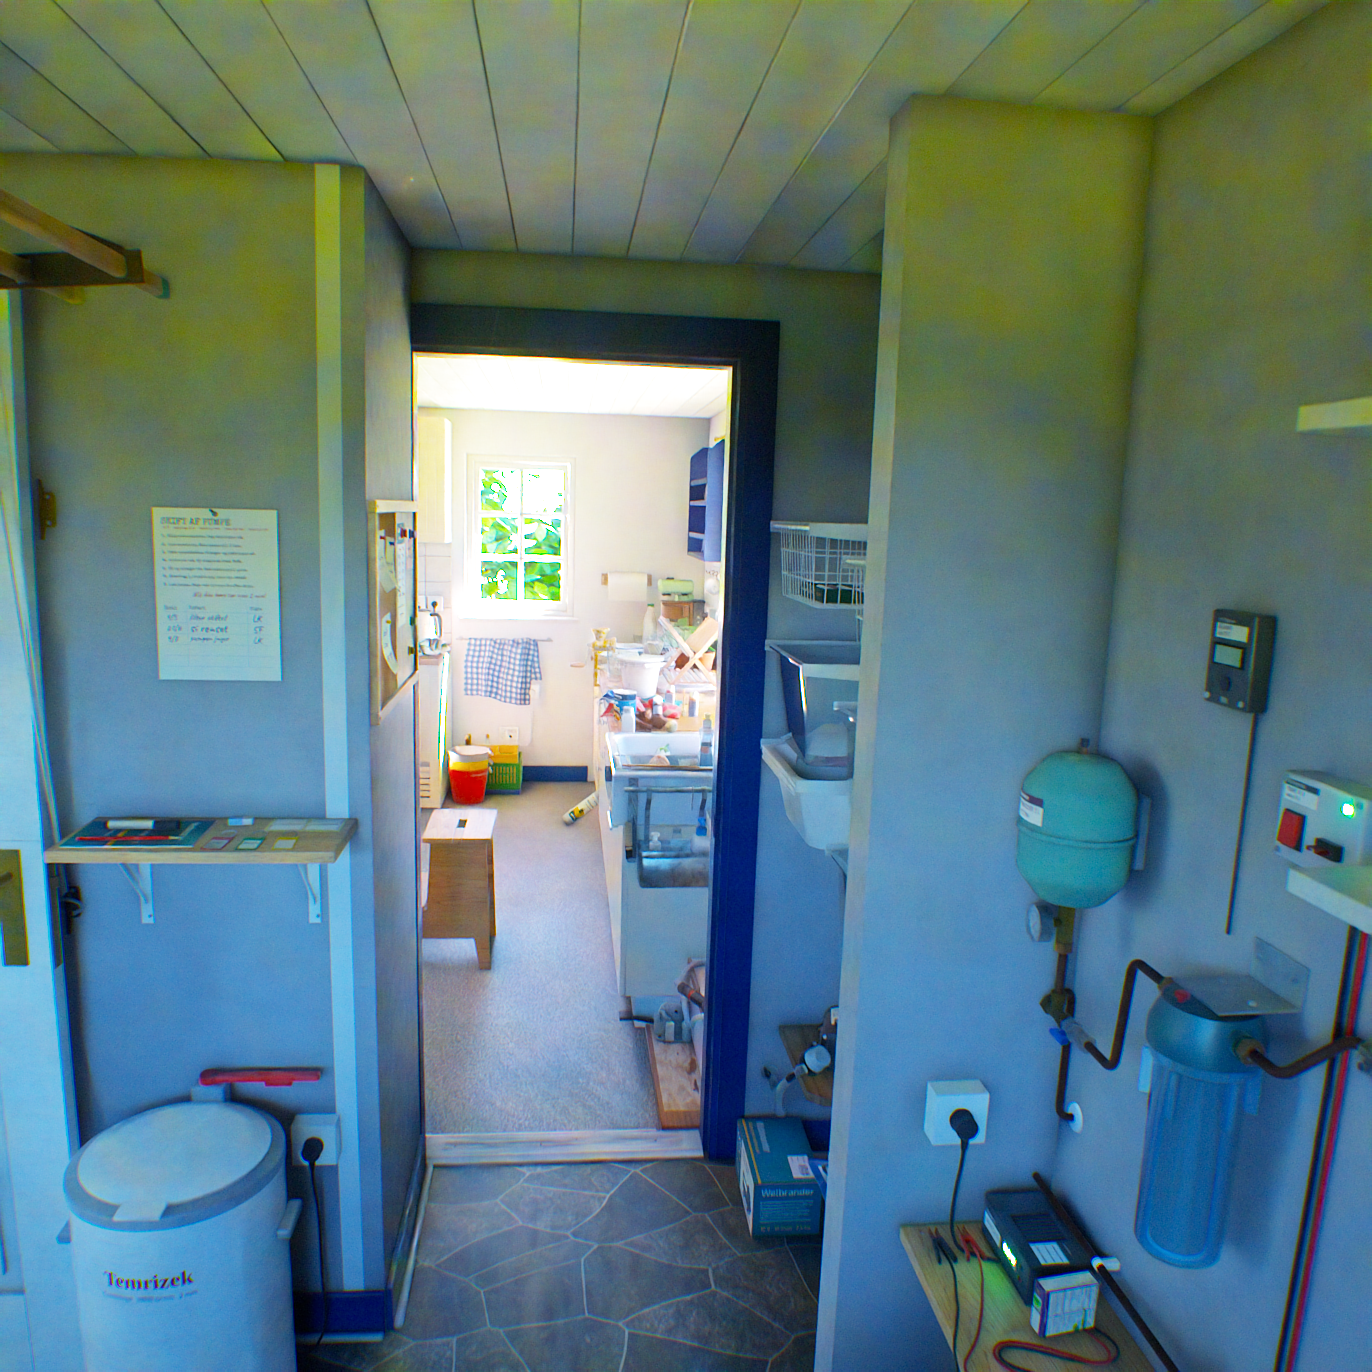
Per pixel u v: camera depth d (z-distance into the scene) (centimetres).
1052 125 140.6
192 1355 166.2
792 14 117.2
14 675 169.2
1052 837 138.6
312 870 194.2
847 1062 164.0
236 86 141.6
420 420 581.3
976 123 139.5
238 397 179.4
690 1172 269.3
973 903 158.4
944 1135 159.8
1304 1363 108.8
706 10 116.9
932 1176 165.6
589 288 236.4
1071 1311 141.8
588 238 219.8
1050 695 154.2
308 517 184.0
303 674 188.5
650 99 143.6
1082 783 137.5
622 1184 263.4
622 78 136.7
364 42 127.3
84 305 174.2
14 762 171.4
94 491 179.4
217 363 178.1
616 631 644.9
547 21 120.8
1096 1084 154.9
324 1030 199.9
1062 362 146.1
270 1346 177.1
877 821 154.5
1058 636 152.8
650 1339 212.9
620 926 339.1
